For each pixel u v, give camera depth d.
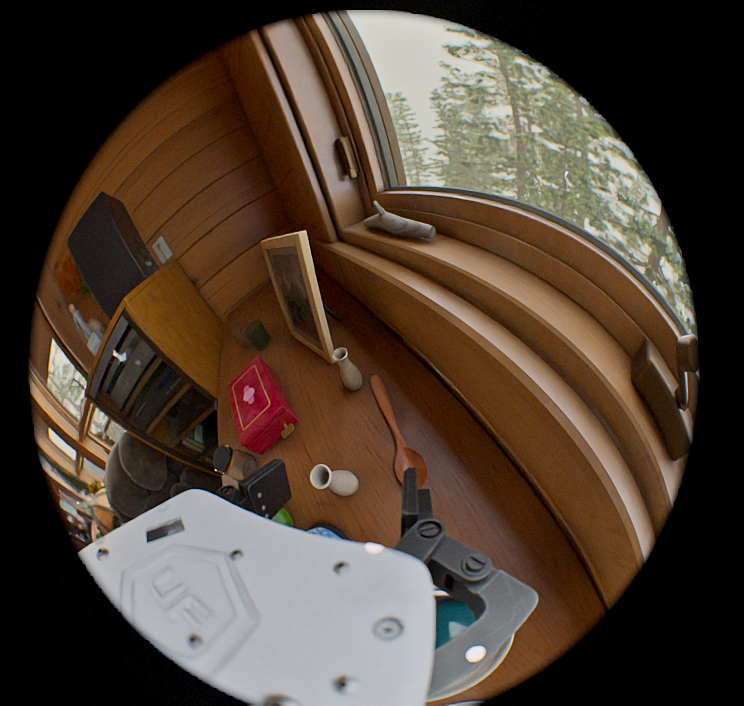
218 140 0.273
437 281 0.203
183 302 0.498
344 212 0.321
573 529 0.091
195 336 0.524
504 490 0.189
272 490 0.097
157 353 0.333
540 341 0.112
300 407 0.362
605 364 0.063
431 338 0.249
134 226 0.238
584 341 0.080
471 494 0.204
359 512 0.231
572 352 0.085
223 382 0.485
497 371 0.137
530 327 0.117
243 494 0.079
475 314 0.156
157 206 0.290
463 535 0.175
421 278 0.208
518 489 0.181
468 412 0.273
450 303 0.172
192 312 0.549
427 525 0.054
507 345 0.129
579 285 0.088
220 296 0.740
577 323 0.089
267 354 0.490
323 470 0.193
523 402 0.139
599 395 0.066
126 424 0.319
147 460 0.509
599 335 0.075
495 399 0.180
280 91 0.090
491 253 0.167
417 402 0.307
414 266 0.222
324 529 0.205
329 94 0.121
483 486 0.204
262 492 0.089
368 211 0.328
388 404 0.309
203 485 0.843
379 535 0.206
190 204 0.399
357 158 0.232
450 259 0.173
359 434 0.302
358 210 0.330
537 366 0.111
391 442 0.281
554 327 0.096
